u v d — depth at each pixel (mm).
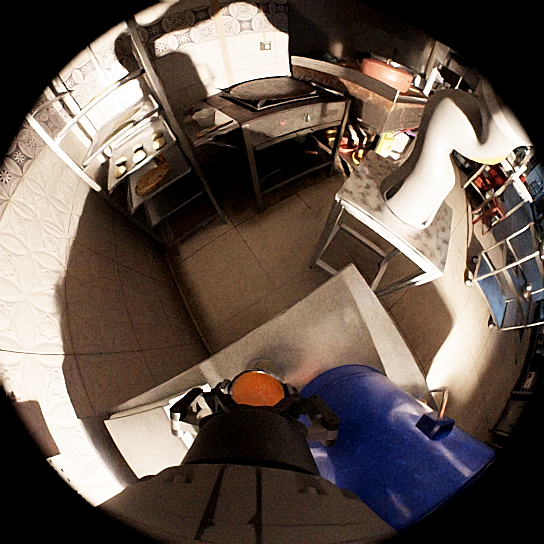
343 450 95
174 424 93
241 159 1251
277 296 1181
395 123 728
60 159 341
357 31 501
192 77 663
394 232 469
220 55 591
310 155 1276
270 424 73
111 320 473
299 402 147
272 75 894
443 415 68
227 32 431
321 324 279
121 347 454
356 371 224
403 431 78
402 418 93
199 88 767
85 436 140
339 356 262
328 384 214
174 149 899
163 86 614
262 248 1288
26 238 179
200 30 350
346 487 59
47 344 182
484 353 841
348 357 260
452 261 1153
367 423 109
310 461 52
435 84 989
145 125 754
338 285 296
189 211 1285
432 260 434
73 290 347
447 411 761
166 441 170
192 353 907
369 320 275
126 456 150
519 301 484
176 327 919
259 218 1366
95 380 278
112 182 601
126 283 674
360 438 96
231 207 1418
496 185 1206
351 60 835
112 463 135
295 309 289
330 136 1330
